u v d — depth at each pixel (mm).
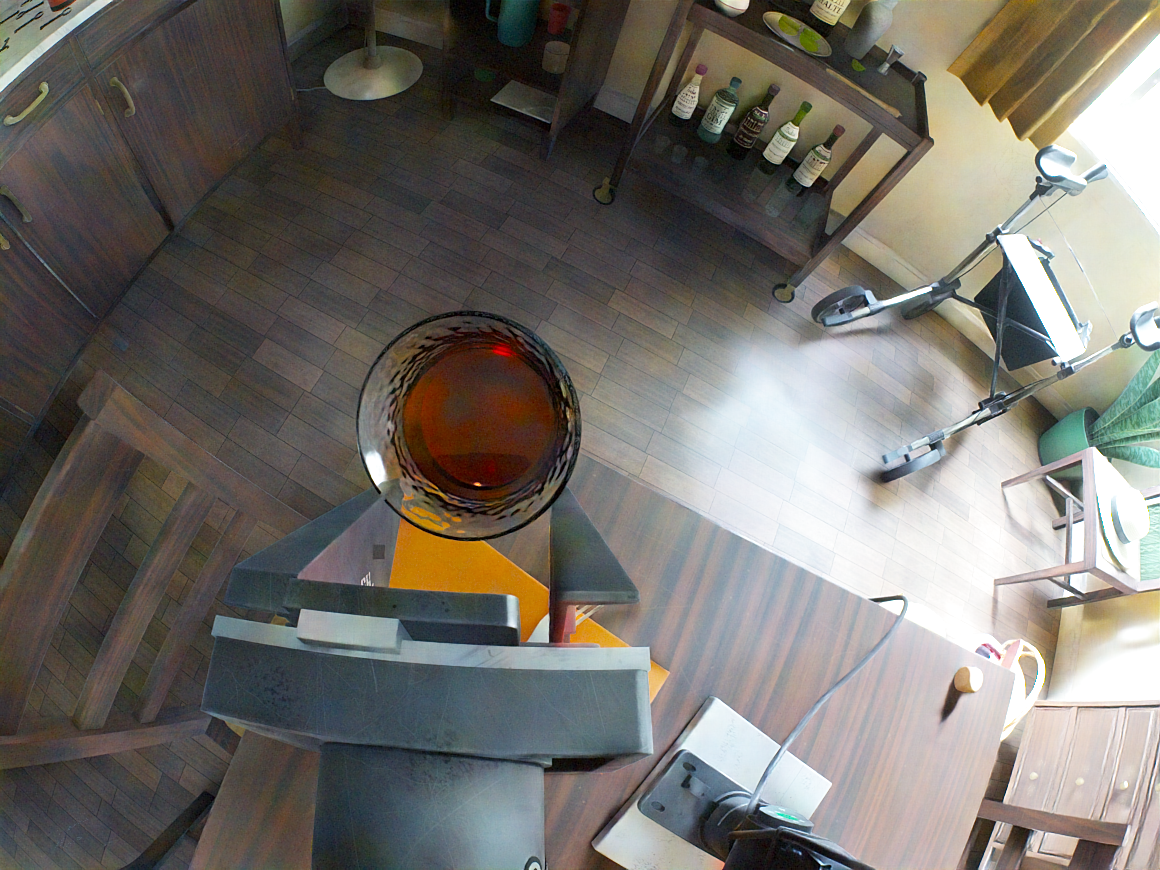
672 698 478
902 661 542
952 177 1377
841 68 1039
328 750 97
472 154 1590
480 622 104
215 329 1225
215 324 1229
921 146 965
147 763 844
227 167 1183
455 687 99
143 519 1033
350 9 1656
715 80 1510
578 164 1668
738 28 937
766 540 1384
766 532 1391
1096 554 1127
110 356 1122
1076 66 769
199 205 1159
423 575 464
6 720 232
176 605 997
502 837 89
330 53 1645
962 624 1448
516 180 1588
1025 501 1695
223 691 90
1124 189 983
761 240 1470
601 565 131
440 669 101
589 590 116
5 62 406
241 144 1182
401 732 92
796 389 1564
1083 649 1396
